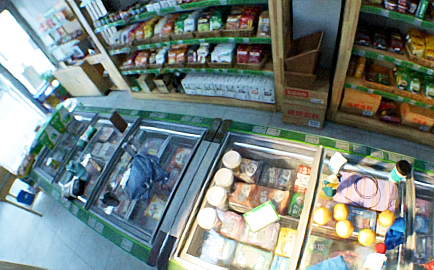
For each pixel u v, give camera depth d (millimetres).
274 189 1228
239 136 1227
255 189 1243
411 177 963
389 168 1013
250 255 1077
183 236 927
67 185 1083
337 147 1103
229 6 1679
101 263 1651
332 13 1437
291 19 1699
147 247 910
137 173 1110
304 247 863
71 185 1073
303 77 1707
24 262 1636
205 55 2047
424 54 1302
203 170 1104
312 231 1279
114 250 1720
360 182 985
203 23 1668
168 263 868
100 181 1149
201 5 1423
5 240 1814
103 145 1579
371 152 1070
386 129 2034
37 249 1735
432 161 1878
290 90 1900
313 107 1948
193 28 1737
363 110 2028
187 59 2137
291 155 1201
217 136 1211
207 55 2077
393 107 2016
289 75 1732
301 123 2215
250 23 1588
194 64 2098
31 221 1960
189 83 2358
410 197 911
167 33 1820
